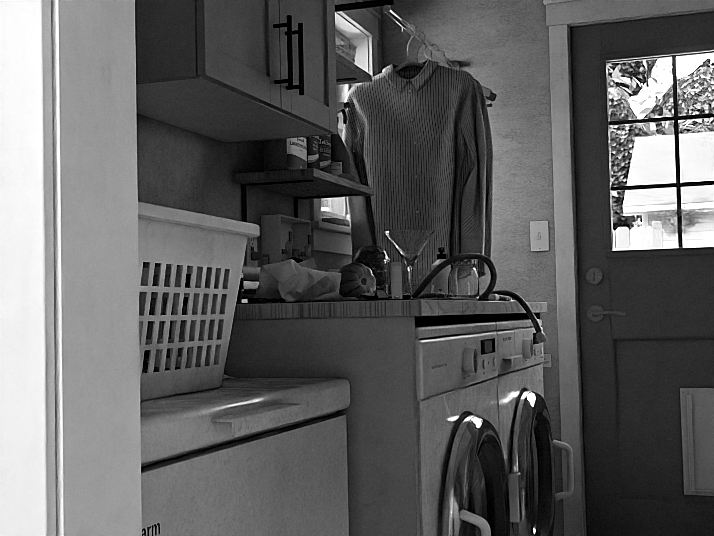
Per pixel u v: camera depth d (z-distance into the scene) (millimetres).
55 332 881
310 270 2219
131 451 974
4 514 873
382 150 3601
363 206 3614
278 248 3078
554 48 4064
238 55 2257
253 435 1599
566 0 4044
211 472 1421
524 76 4113
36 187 874
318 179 2923
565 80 4046
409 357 1927
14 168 881
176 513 1328
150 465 1315
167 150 2594
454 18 4213
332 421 1862
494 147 4142
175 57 2111
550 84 4065
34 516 863
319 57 2718
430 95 3556
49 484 866
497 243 4125
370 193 3308
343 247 3740
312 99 2639
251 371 2028
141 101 2325
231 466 1478
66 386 882
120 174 973
